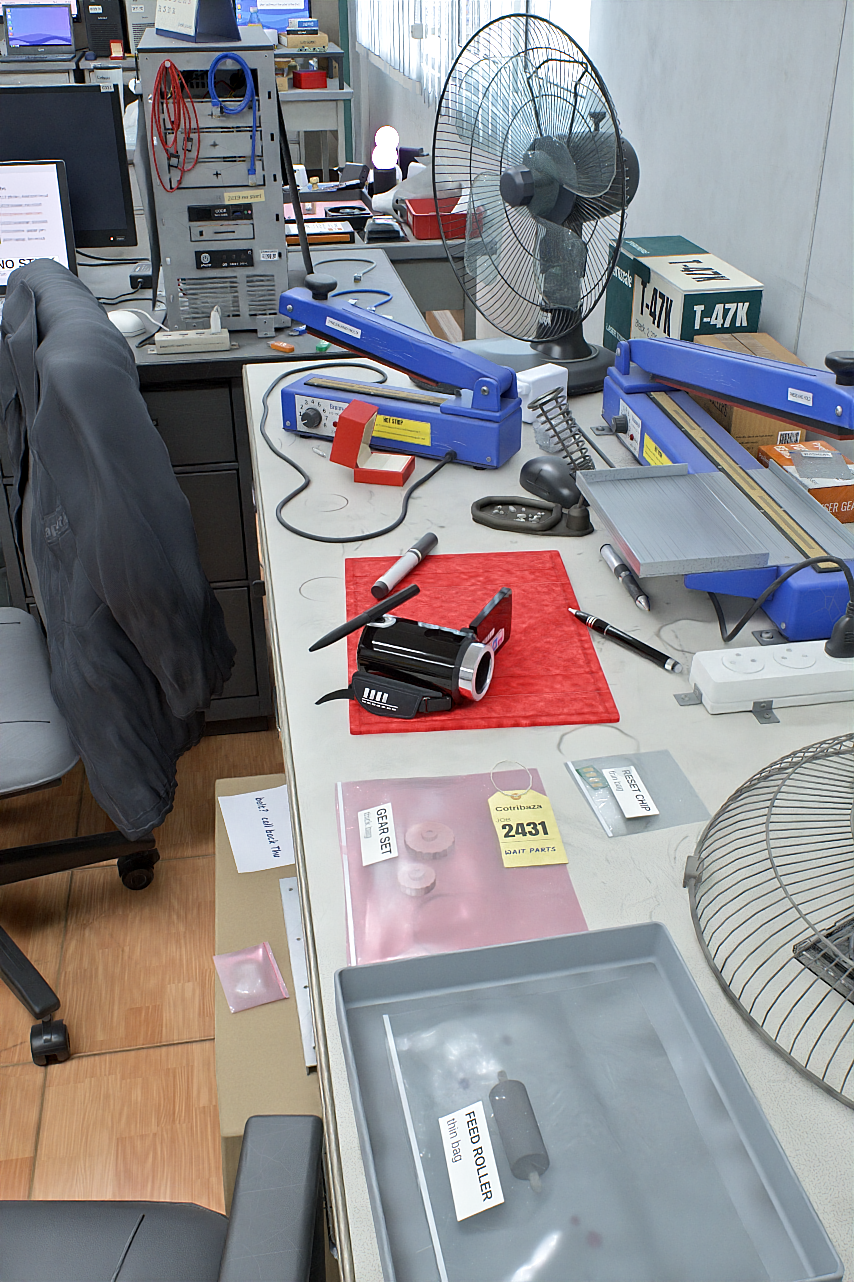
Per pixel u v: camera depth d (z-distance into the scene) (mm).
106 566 1381
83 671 1504
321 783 990
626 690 1107
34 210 2202
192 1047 1720
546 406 1693
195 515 2107
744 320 1687
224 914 1369
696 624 1210
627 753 1023
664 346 1495
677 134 2046
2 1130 1603
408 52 4214
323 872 898
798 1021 773
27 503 1719
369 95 5920
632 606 1243
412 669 1058
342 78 5070
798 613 1149
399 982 781
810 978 805
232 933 1343
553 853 911
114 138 2274
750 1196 663
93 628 1479
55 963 1861
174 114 1885
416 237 2679
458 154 3893
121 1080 1671
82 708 1527
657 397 1575
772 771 983
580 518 1380
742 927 846
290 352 1986
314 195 3006
